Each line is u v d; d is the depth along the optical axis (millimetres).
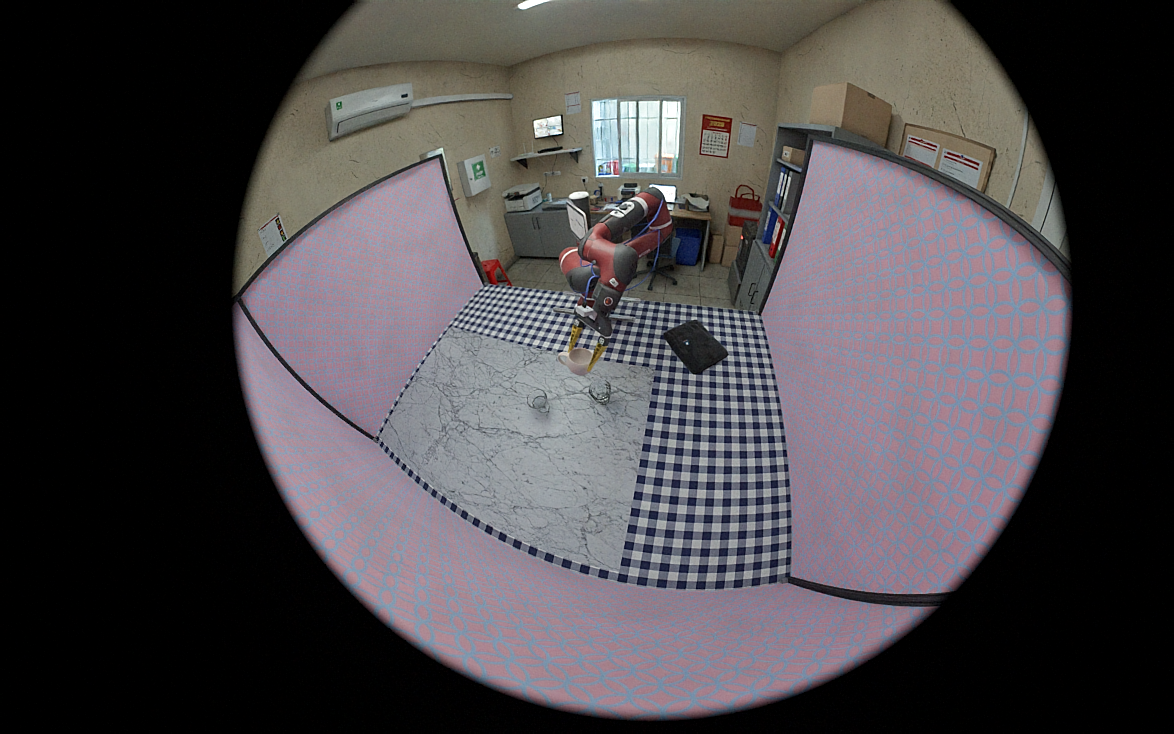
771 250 1622
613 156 6404
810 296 760
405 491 336
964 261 166
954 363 175
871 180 406
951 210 182
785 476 629
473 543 309
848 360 501
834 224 608
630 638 121
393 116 788
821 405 582
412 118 1021
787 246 985
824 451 496
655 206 909
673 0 874
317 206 438
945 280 213
